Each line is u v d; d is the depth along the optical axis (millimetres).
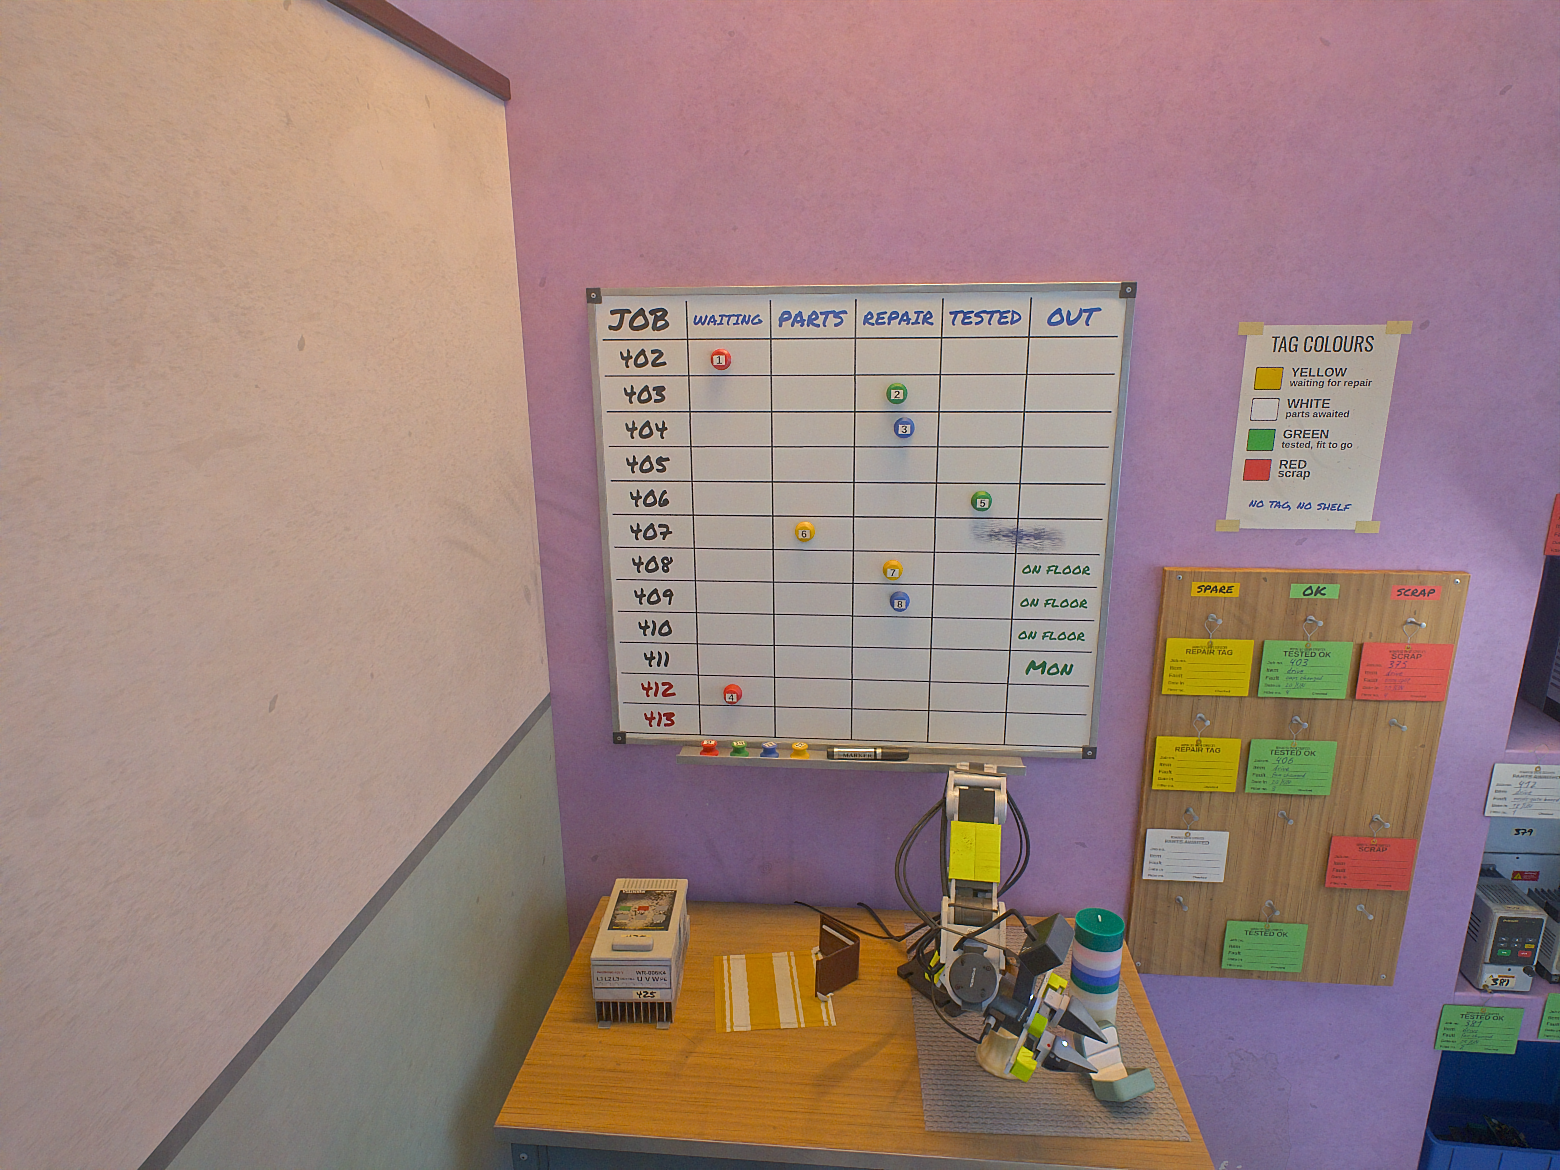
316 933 976
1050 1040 1193
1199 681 1535
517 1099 1305
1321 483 1461
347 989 1036
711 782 1693
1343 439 1442
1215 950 1668
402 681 1146
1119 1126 1253
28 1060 642
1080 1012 1233
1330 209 1361
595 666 1654
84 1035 688
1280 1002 1706
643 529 1565
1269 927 1640
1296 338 1410
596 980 1423
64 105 657
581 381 1524
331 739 997
